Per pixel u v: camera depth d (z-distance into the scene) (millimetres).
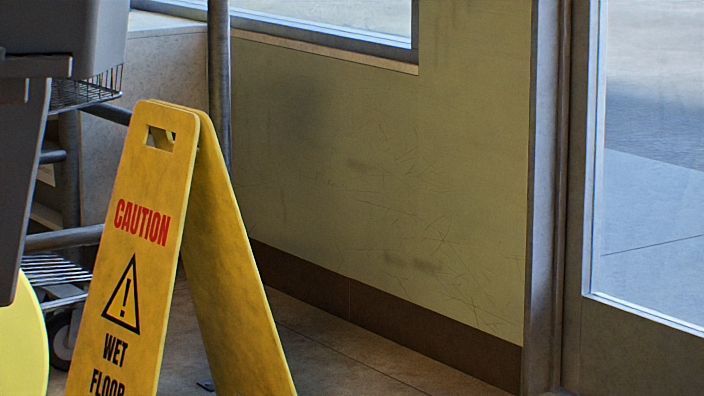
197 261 2864
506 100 2984
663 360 2830
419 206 3258
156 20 3953
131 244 2713
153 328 2629
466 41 3059
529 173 2957
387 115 3309
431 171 3209
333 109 3474
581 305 2997
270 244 3774
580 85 2915
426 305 3284
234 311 2829
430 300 3270
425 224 3249
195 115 2616
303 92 3565
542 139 2939
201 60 3885
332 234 3544
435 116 3173
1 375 386
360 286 3472
